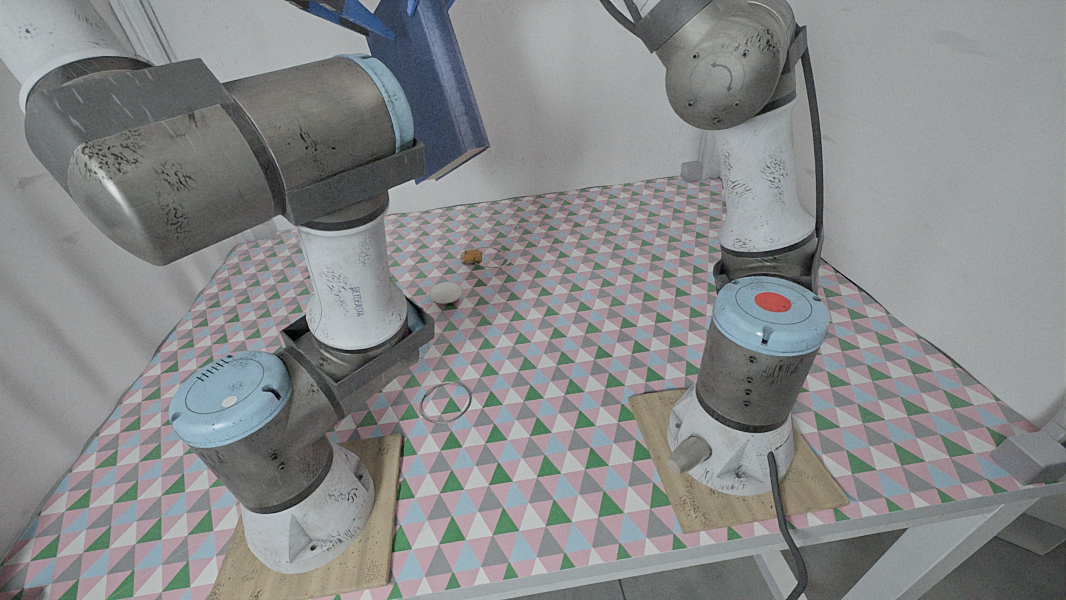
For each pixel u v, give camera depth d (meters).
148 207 0.202
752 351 0.374
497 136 1.011
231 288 0.887
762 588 1.176
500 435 0.558
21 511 0.516
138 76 0.209
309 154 0.250
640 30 0.329
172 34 0.825
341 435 0.579
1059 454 0.441
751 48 0.289
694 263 0.815
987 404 0.532
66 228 0.623
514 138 1.021
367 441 0.558
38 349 0.559
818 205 0.477
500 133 1.009
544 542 0.452
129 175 0.196
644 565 0.449
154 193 0.203
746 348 0.376
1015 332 0.512
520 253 0.895
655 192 1.059
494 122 0.991
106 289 0.672
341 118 0.259
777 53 0.289
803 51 0.389
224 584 0.439
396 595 0.426
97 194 0.195
